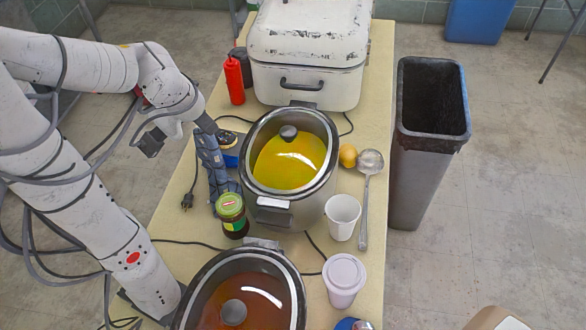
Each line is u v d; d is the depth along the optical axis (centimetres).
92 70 53.3
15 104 44.1
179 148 254.3
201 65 309.6
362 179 119.5
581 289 188.7
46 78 51.0
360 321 87.2
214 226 110.5
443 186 229.4
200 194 117.7
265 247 85.8
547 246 203.4
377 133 131.5
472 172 235.2
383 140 129.4
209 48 324.0
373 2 145.4
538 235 207.6
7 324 185.8
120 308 96.6
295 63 121.2
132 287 79.6
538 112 265.9
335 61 118.4
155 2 365.7
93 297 193.1
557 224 211.4
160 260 83.1
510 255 200.9
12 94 43.5
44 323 185.7
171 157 249.6
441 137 149.8
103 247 64.8
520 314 182.2
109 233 63.8
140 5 370.9
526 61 301.3
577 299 185.7
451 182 231.0
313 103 114.6
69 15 325.9
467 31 309.0
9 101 43.3
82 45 52.8
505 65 298.9
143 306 87.0
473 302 186.3
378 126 133.5
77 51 51.9
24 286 197.6
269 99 134.9
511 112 266.6
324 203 103.4
